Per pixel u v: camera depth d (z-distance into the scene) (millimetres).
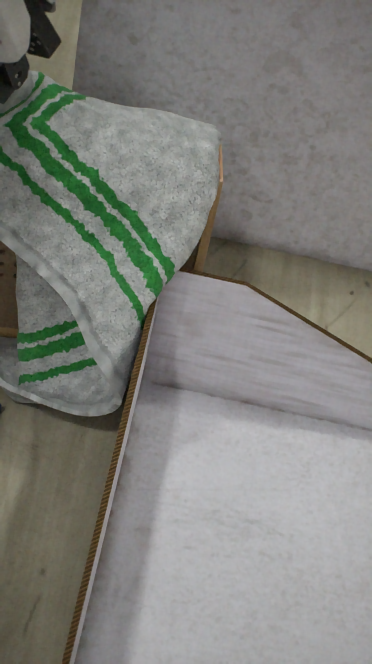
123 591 824
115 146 836
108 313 833
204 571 844
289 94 963
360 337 1022
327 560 866
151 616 815
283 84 958
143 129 848
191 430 924
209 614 823
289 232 1060
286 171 1015
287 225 1055
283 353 908
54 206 841
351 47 927
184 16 930
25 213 840
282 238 1066
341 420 949
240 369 926
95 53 965
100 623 806
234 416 939
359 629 833
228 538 865
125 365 837
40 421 913
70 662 674
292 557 863
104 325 831
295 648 816
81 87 989
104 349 827
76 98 855
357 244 1059
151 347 923
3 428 903
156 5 928
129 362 841
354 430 949
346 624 834
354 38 922
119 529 856
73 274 856
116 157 834
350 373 912
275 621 827
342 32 920
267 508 887
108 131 840
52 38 725
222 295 877
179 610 821
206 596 831
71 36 1242
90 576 694
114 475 741
